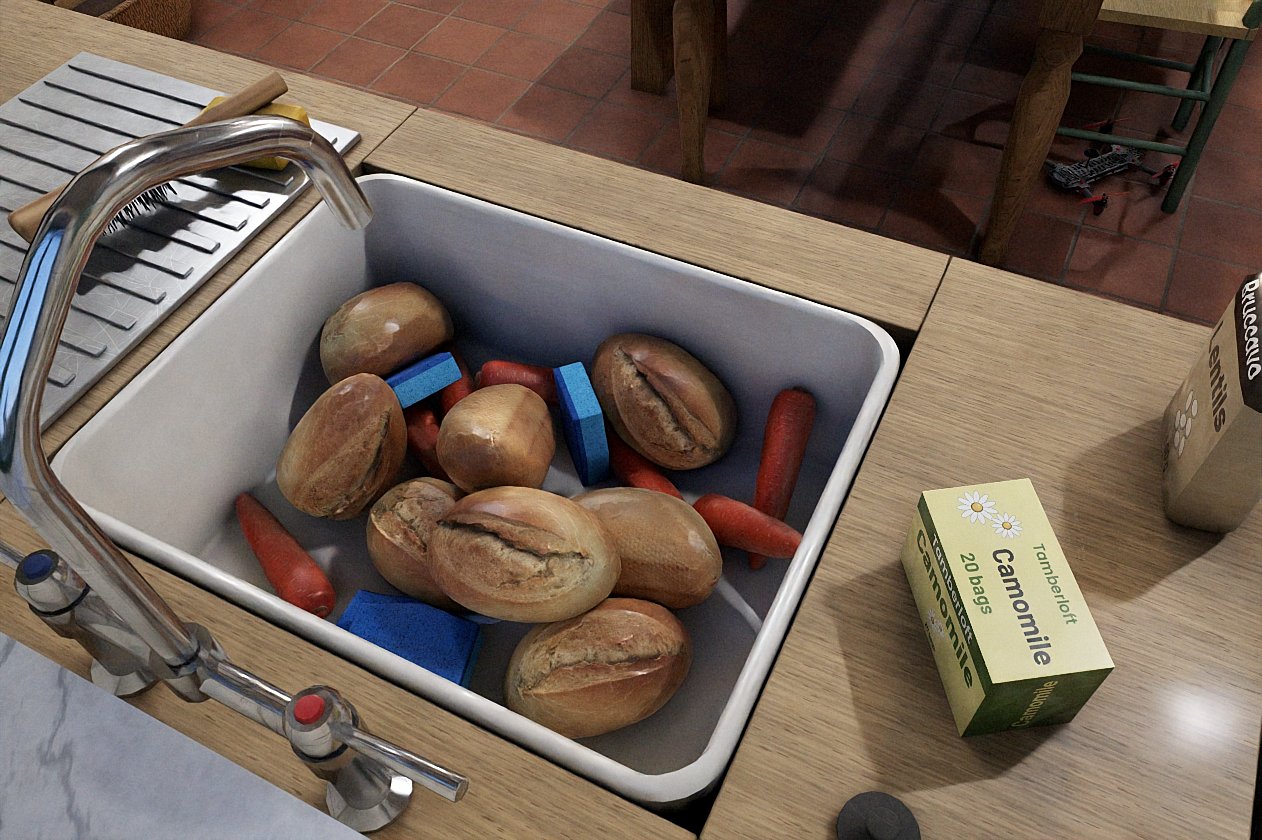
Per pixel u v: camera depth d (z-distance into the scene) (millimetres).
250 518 858
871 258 807
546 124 2465
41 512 385
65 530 398
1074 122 2394
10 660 375
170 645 479
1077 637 511
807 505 880
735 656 792
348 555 864
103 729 356
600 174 888
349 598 837
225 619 620
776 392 859
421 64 2657
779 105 2481
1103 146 2331
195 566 642
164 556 647
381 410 810
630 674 709
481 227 878
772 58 2616
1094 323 753
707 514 825
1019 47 2607
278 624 622
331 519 853
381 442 815
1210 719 558
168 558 646
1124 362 727
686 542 753
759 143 2385
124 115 960
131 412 743
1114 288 2035
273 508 898
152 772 346
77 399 737
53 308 359
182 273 807
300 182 884
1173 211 2168
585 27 2746
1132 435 685
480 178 891
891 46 2632
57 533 396
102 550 418
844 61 2595
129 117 957
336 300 924
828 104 2476
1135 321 752
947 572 544
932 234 2158
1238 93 2445
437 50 2699
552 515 702
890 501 658
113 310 782
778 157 2348
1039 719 548
